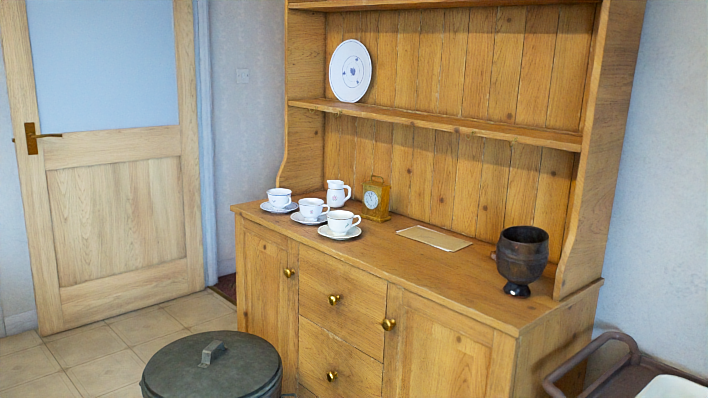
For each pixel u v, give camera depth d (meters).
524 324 1.208
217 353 1.589
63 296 2.763
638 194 1.399
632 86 1.348
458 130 1.514
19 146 2.485
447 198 1.808
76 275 2.798
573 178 1.481
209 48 3.066
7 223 2.649
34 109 2.495
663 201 1.358
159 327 2.884
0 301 2.688
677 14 1.273
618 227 1.449
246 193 3.557
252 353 1.601
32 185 2.556
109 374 2.464
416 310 1.419
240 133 3.430
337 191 2.015
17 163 2.516
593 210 1.349
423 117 1.686
